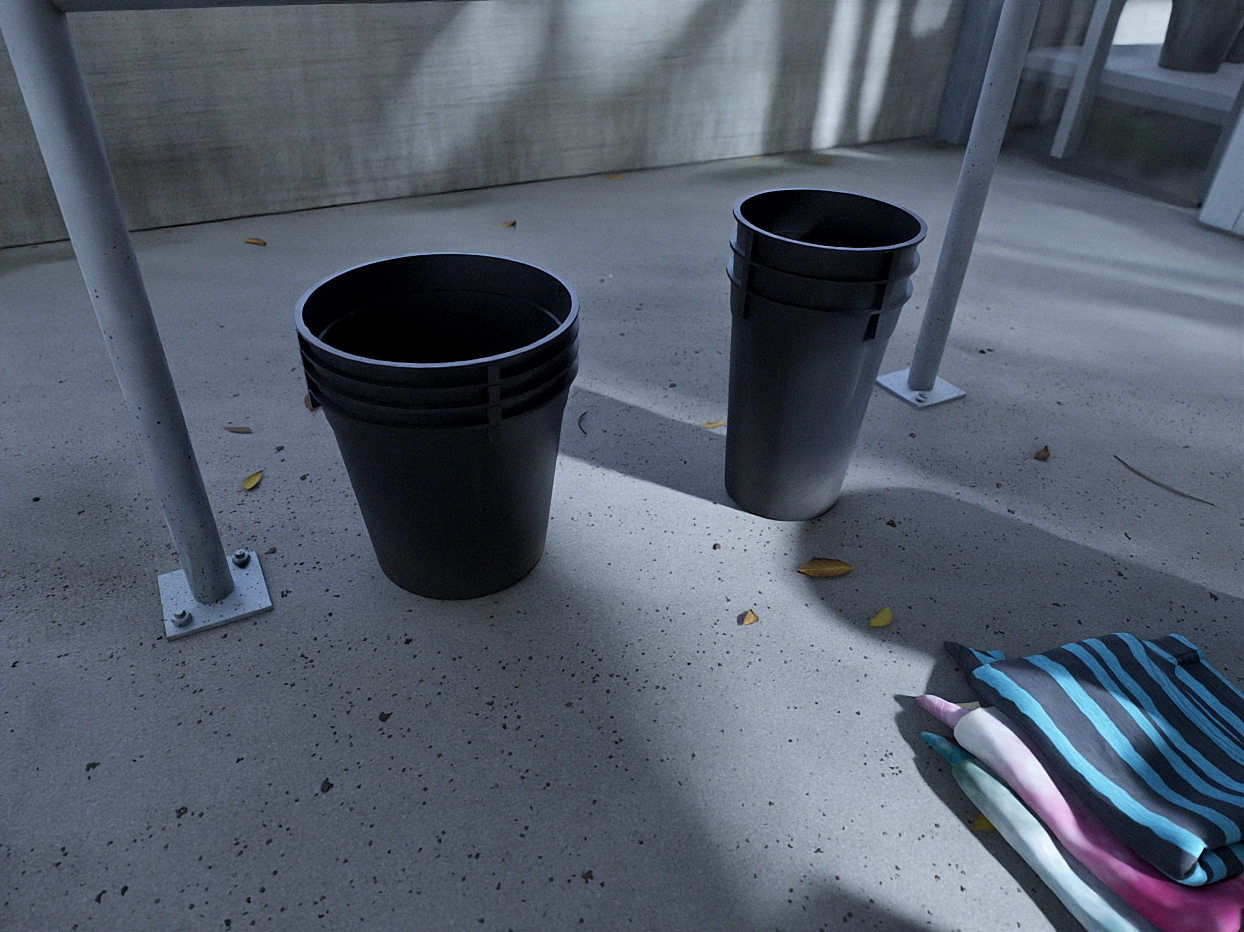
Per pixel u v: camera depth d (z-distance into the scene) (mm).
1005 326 1208
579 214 1543
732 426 796
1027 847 524
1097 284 1359
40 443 873
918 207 1661
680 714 618
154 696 612
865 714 624
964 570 763
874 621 701
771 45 1795
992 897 511
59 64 460
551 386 618
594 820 545
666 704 625
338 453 879
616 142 1736
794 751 595
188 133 1352
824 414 732
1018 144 2143
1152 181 1904
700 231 1492
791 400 726
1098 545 800
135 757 569
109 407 937
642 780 571
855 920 497
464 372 559
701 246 1429
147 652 646
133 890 494
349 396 575
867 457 911
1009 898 511
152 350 565
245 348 1064
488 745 589
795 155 1955
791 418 737
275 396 970
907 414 990
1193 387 1075
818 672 656
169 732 587
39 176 1283
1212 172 1702
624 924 490
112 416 922
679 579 739
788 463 767
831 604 720
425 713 610
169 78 1301
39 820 528
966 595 735
